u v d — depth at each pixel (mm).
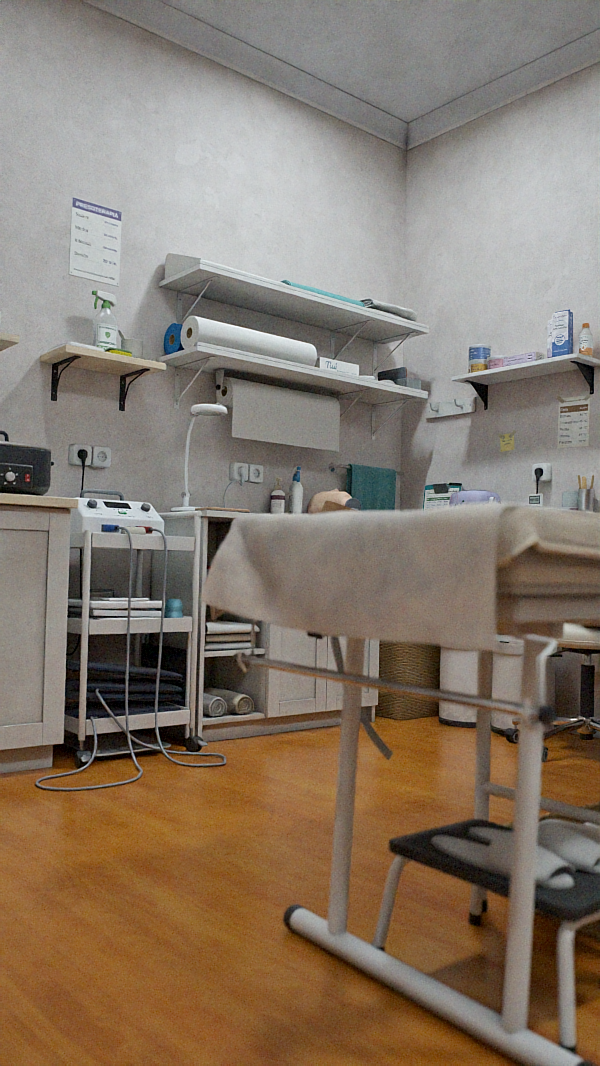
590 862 1318
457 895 1752
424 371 4269
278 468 3868
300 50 3721
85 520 2932
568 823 1701
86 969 1390
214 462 3649
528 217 3827
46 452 2698
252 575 1401
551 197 3738
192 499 3578
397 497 4354
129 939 1507
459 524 1063
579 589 1115
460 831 1522
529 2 3353
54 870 1833
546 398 3722
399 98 4088
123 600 2880
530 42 3613
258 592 1384
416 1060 1154
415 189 4361
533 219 3806
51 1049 1156
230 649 3266
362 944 1414
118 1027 1217
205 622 3210
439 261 4220
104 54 3331
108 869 1849
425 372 4264
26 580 2648
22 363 3118
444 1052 1175
